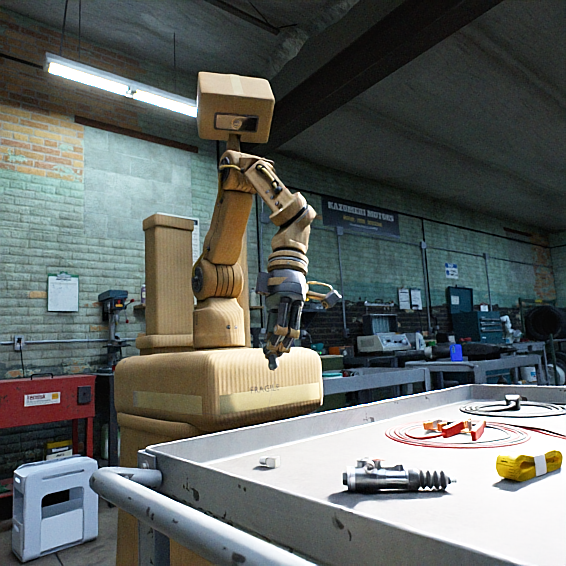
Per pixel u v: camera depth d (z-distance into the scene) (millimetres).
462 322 6647
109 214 3876
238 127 1108
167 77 4418
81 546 2344
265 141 1157
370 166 5158
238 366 789
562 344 9356
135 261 3962
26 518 2191
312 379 906
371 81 3432
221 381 760
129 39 3941
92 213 3792
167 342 1014
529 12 3054
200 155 4526
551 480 461
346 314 5517
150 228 1063
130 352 3828
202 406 753
